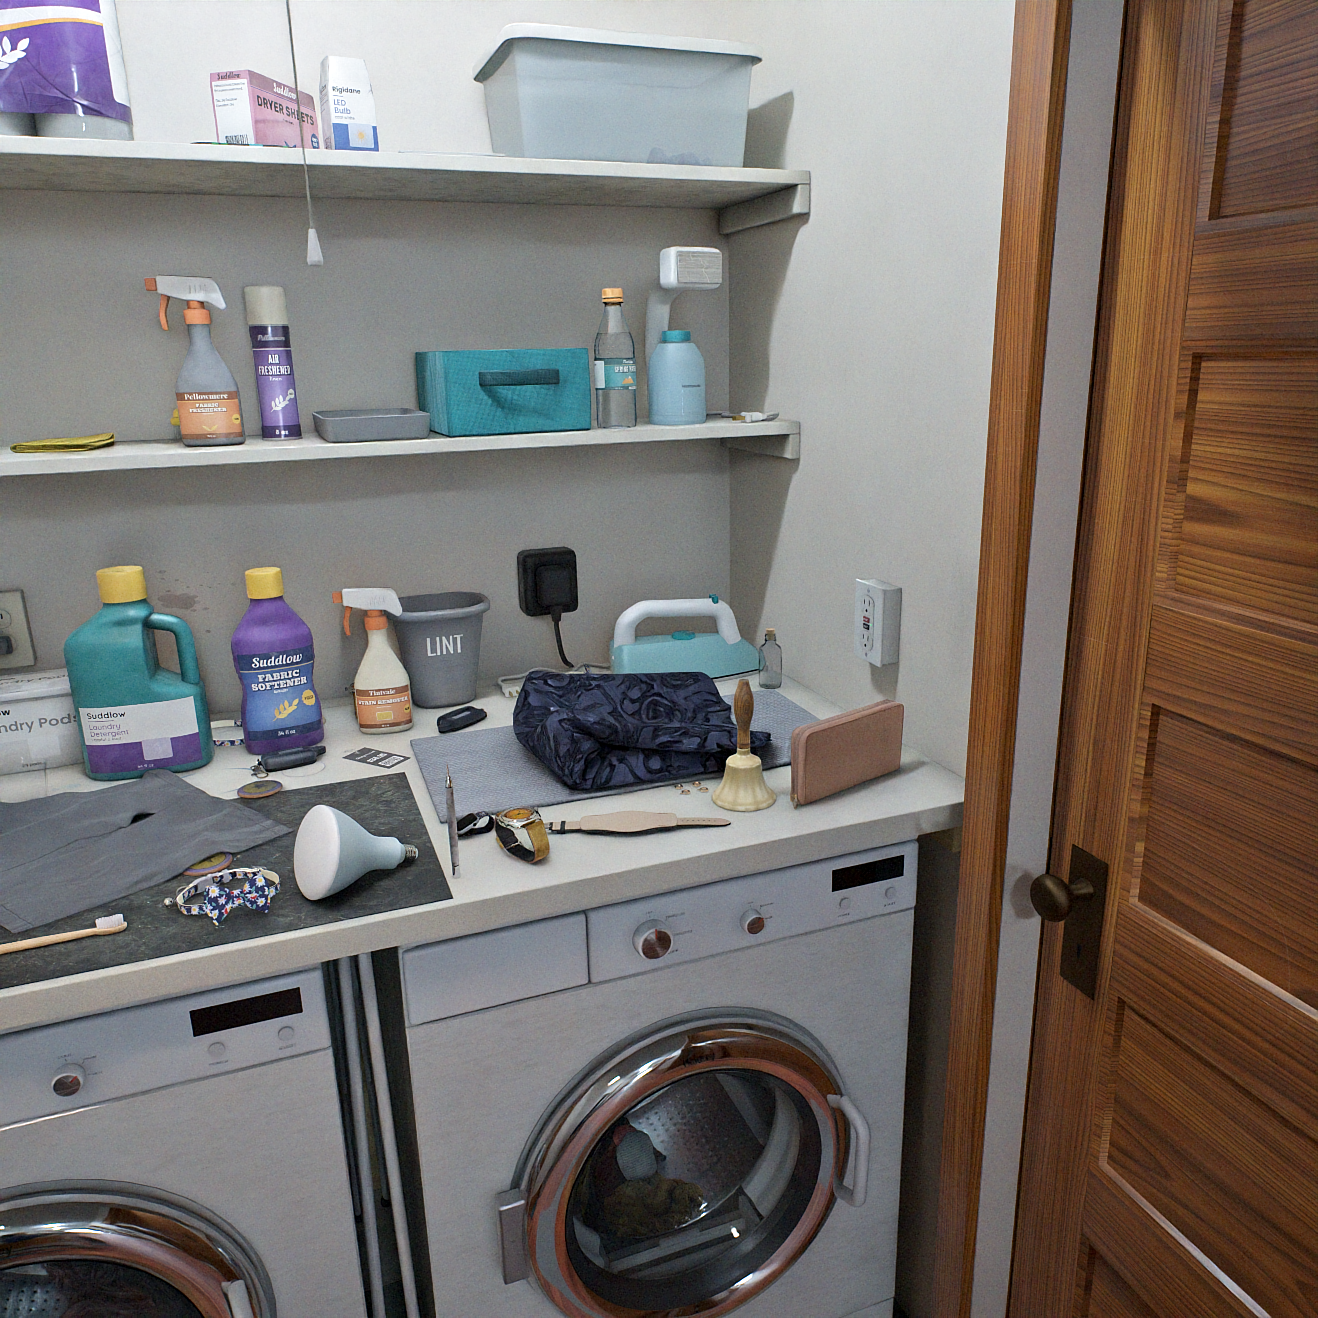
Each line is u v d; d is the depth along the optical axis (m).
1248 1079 1.015
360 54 1.570
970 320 1.262
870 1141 1.504
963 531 1.324
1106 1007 1.188
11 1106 1.044
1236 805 1.004
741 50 1.484
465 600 1.750
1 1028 0.957
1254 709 0.958
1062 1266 1.319
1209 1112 1.081
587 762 1.346
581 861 1.178
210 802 1.318
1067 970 1.238
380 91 1.592
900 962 1.437
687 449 1.921
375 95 1.591
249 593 1.469
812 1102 1.386
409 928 1.080
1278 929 0.977
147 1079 1.087
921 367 1.365
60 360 1.529
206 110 1.517
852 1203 1.408
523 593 1.831
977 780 1.228
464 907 1.097
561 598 1.811
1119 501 1.079
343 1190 1.210
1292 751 0.930
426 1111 1.223
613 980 1.274
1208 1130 1.085
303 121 1.475
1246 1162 1.044
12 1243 1.037
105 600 1.388
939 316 1.317
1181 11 0.942
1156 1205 1.168
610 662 1.821
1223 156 0.931
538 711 1.481
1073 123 1.010
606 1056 1.307
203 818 1.299
